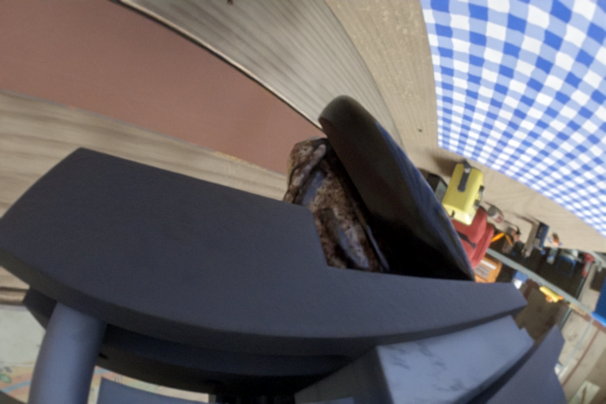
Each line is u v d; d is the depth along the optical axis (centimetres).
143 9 7.6
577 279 91.5
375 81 26.4
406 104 28.4
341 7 15.2
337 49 20.3
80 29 5.5
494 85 13.9
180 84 11.3
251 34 13.3
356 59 23.3
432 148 39.6
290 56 16.7
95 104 8.1
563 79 6.9
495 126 19.5
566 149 12.2
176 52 10.2
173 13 9.0
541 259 121.3
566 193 17.9
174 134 12.5
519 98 12.8
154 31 8.6
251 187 19.8
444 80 18.2
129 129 10.4
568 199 18.5
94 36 6.3
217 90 13.3
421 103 25.8
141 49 8.6
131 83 9.1
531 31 6.3
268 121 17.7
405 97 26.6
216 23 11.2
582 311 65.0
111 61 7.7
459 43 12.3
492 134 21.4
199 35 10.9
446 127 27.9
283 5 13.6
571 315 87.5
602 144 6.8
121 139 10.2
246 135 16.7
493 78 13.2
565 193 18.2
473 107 19.3
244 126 16.2
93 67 7.1
